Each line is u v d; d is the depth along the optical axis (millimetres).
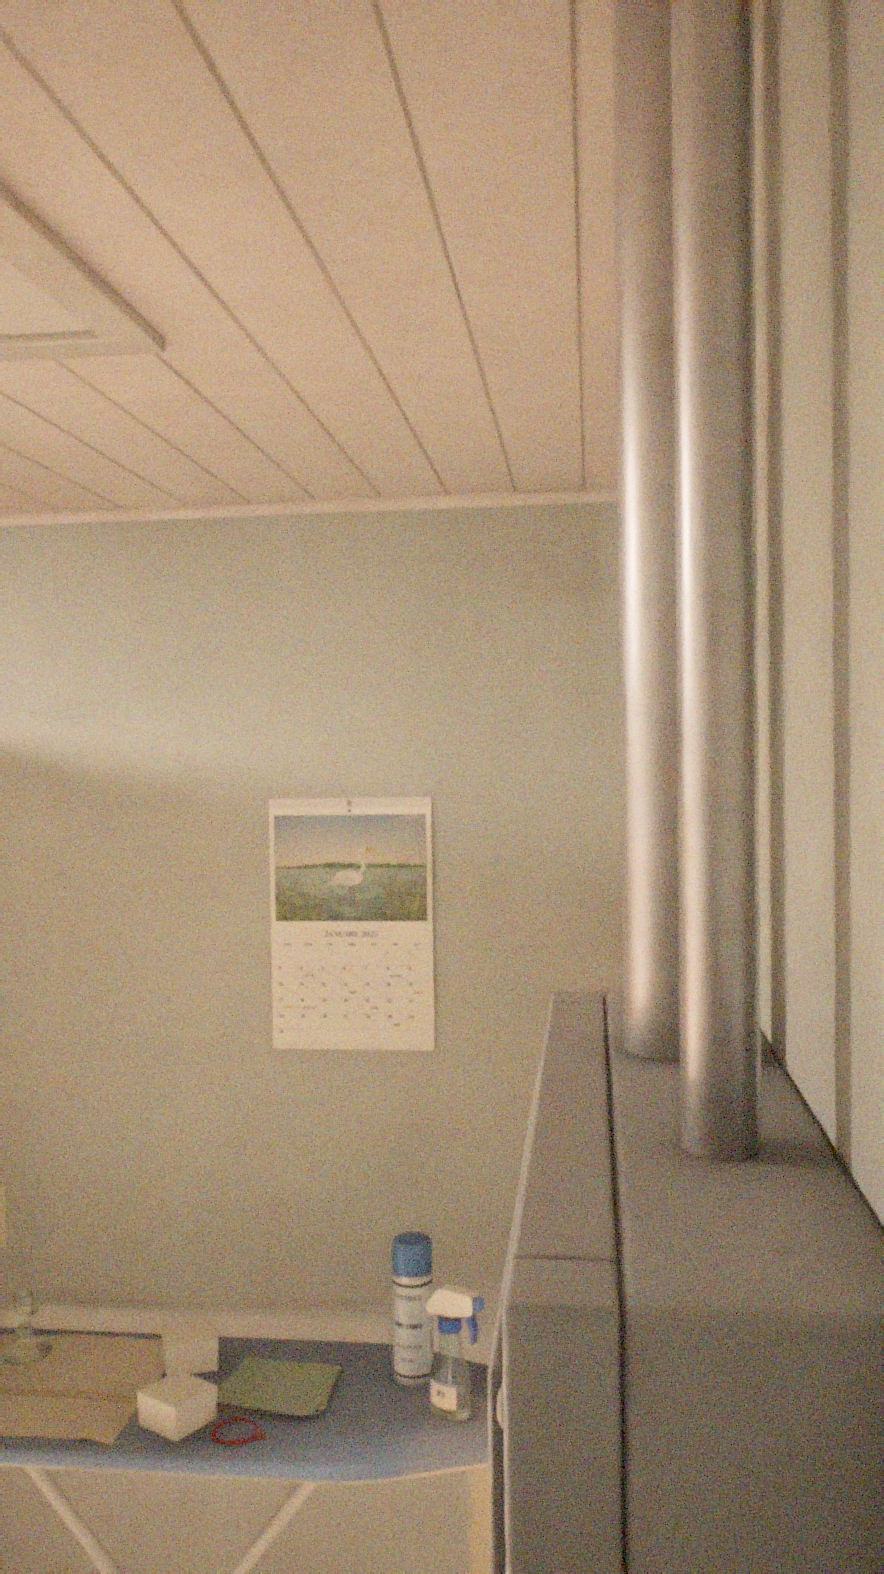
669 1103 437
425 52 776
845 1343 271
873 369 325
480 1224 2161
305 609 2157
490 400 1555
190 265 1109
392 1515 2200
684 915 381
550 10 734
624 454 500
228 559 2170
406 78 806
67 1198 2251
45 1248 2260
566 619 2104
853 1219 327
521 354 1369
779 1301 279
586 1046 524
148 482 1978
